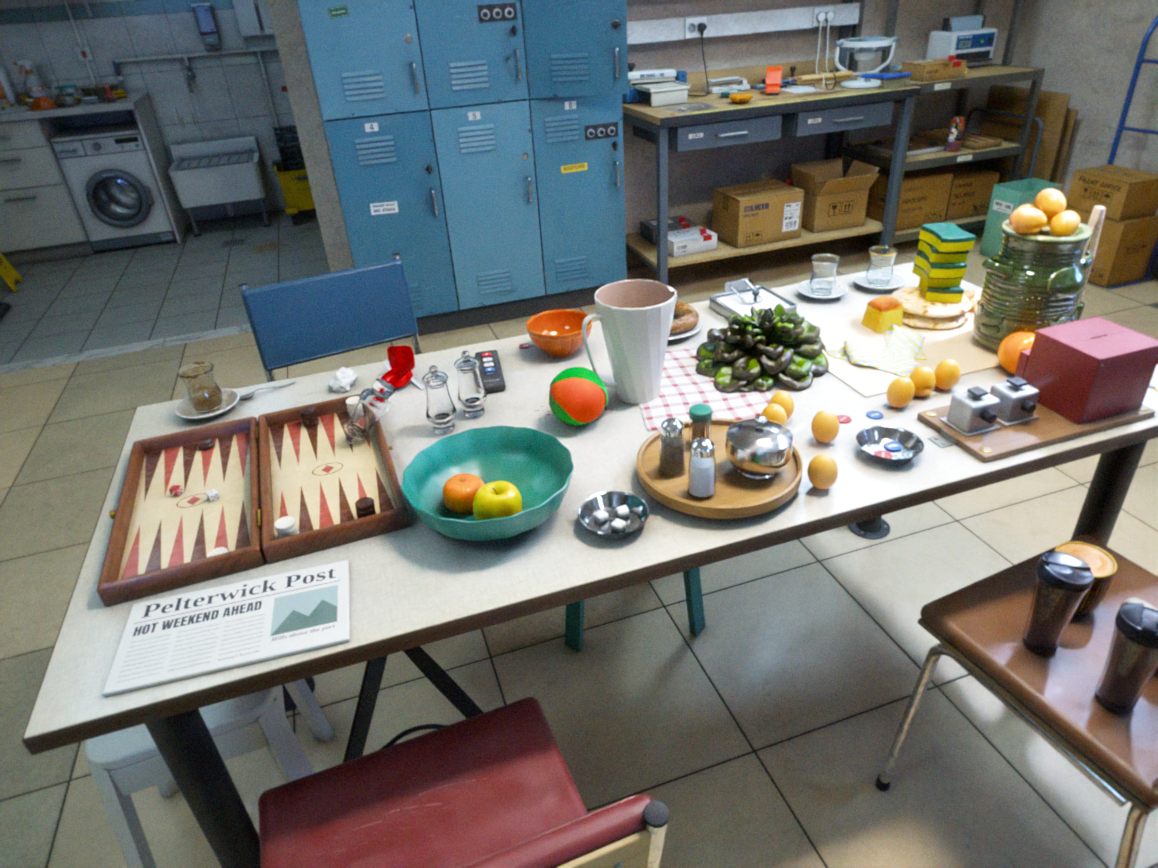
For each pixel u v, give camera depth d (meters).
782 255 4.244
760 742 1.611
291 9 3.147
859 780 1.525
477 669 1.824
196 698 0.863
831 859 1.395
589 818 0.629
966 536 2.138
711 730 1.643
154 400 3.138
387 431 1.333
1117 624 1.020
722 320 1.666
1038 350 1.247
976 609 1.252
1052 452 1.167
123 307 4.109
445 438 1.162
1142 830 1.014
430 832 0.976
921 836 1.422
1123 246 3.494
